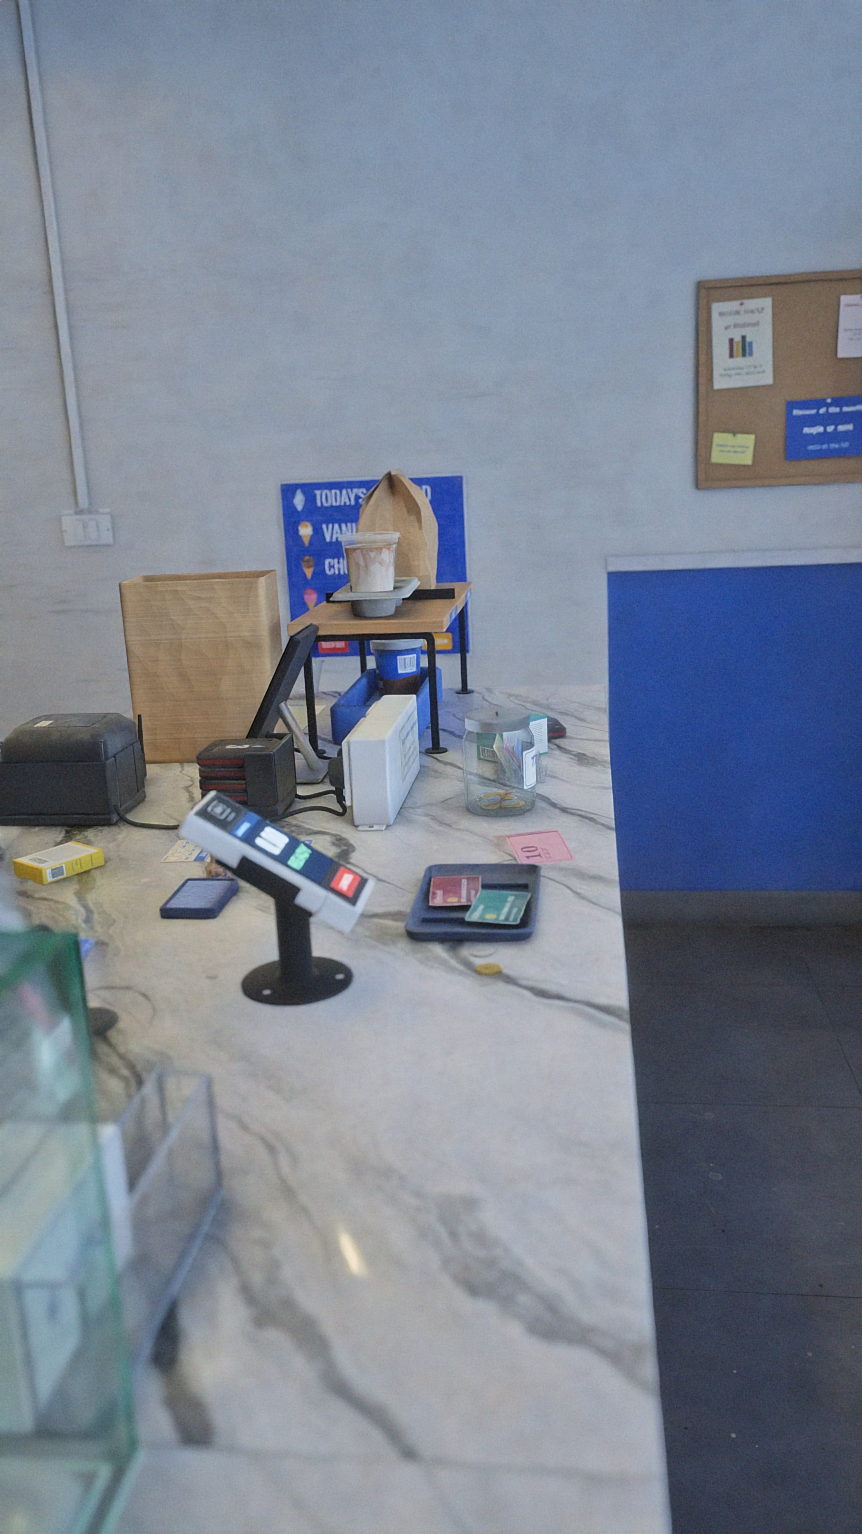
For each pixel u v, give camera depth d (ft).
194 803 5.716
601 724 6.891
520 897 4.235
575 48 10.043
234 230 10.734
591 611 11.164
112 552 11.601
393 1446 1.978
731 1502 5.407
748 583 10.925
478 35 10.110
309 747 6.083
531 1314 2.258
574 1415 2.022
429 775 5.999
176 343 11.040
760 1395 5.992
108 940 4.125
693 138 10.096
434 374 10.821
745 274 10.300
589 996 3.531
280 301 10.833
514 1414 2.030
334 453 11.104
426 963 3.812
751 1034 9.558
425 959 3.842
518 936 3.921
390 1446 1.978
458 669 11.456
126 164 10.713
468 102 10.243
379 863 4.756
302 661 6.115
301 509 11.242
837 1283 6.744
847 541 10.729
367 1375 2.131
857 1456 5.617
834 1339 6.334
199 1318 2.292
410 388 10.877
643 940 11.439
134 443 11.314
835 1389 6.008
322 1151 2.816
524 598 11.212
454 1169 2.720
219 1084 3.140
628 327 10.520
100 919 4.319
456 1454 1.956
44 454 11.448
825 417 10.459
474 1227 2.516
